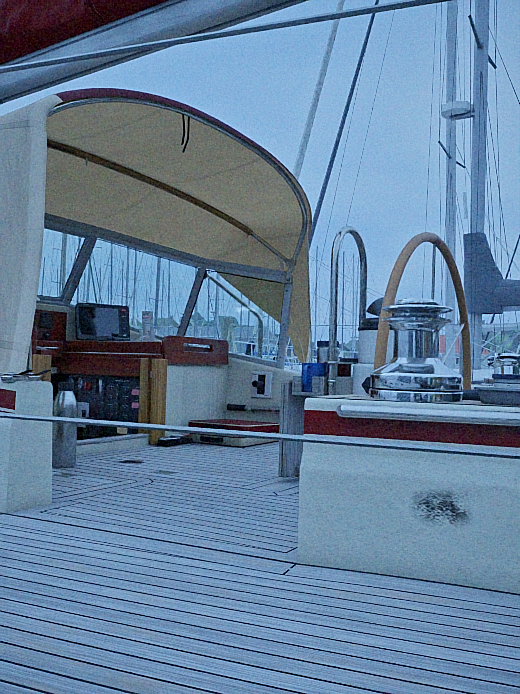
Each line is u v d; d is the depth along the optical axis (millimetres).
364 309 2250
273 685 769
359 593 1091
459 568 1152
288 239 3293
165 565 1210
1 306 1714
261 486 2034
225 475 2206
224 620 959
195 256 3471
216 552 1303
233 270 3418
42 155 1788
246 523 1548
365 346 2041
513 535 1122
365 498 1214
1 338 1689
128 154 2624
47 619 944
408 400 1226
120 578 1131
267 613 991
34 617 950
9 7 2888
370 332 2028
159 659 827
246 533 1457
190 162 2737
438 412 1159
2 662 807
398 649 878
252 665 818
